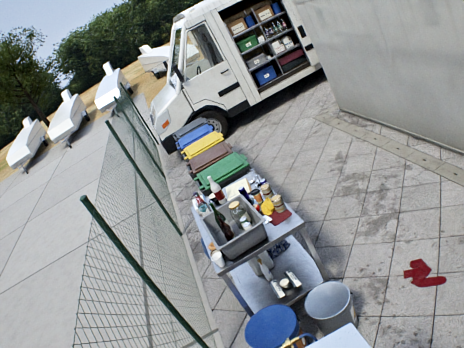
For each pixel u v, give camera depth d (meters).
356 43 4.428
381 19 3.698
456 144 3.657
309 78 8.365
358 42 4.377
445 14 2.797
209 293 3.788
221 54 6.868
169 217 4.940
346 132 5.370
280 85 7.333
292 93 7.995
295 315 2.548
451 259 2.712
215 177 3.835
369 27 3.988
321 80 7.864
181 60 6.721
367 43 4.220
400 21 3.416
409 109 4.183
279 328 2.516
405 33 3.453
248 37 7.333
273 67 7.745
